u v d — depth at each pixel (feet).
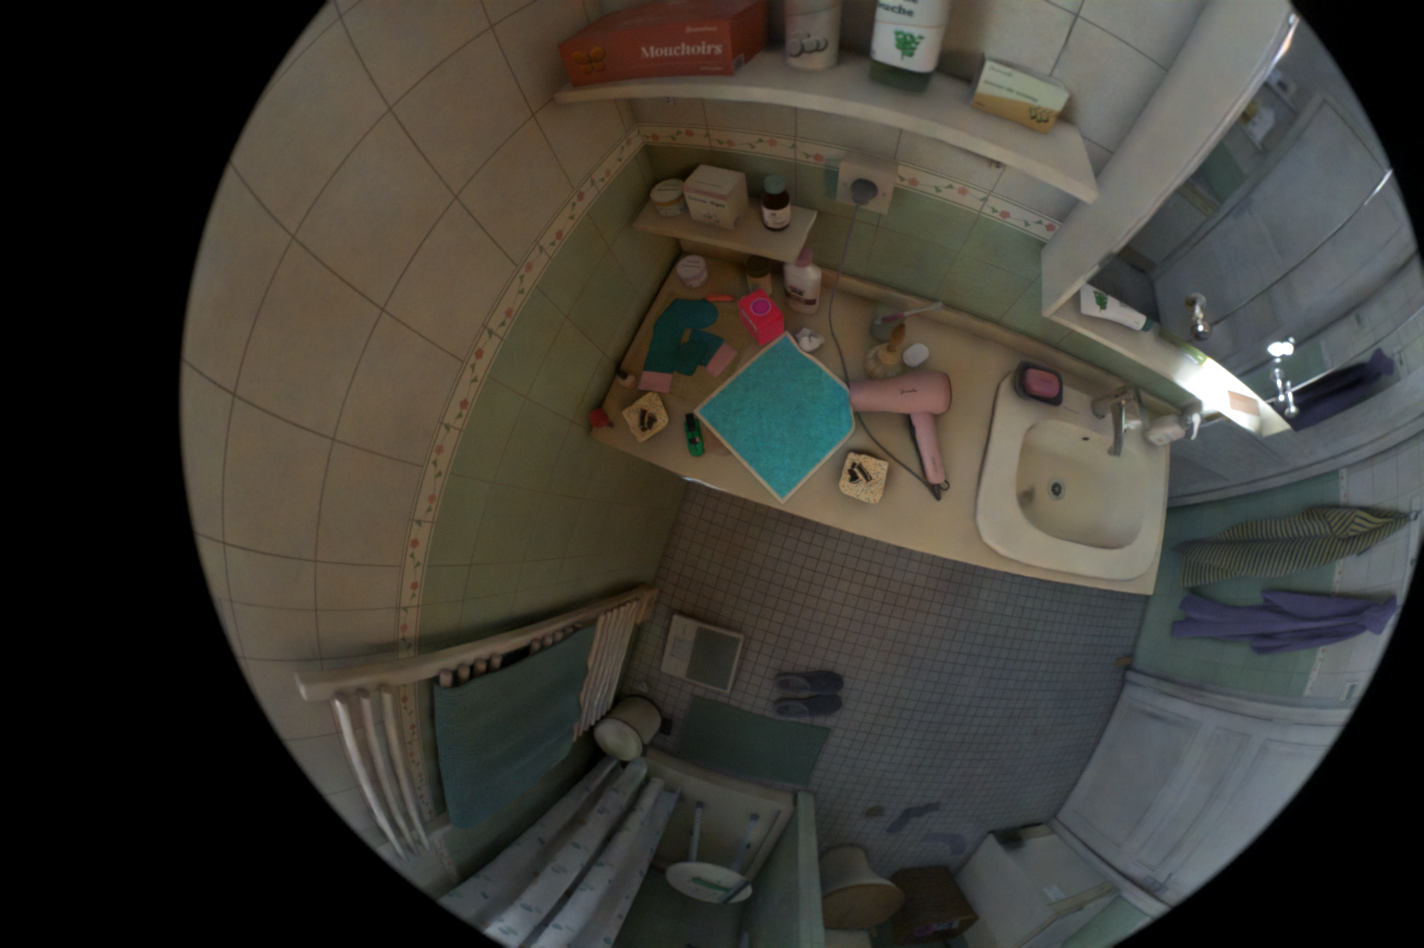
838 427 2.369
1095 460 2.664
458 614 1.261
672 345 2.506
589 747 2.996
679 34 0.816
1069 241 1.398
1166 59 0.521
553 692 1.770
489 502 1.508
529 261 1.399
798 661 4.238
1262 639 1.561
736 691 4.068
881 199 1.682
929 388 2.177
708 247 2.628
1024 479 2.693
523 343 1.543
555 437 1.999
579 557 2.542
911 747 3.800
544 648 1.776
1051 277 1.540
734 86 0.956
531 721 1.418
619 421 2.346
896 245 2.129
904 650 4.298
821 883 2.280
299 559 0.356
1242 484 2.869
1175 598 3.755
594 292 1.976
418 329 0.916
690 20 0.769
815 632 4.370
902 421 2.398
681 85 0.972
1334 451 1.233
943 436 2.375
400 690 0.708
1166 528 4.614
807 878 1.740
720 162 1.870
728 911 1.813
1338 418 1.017
